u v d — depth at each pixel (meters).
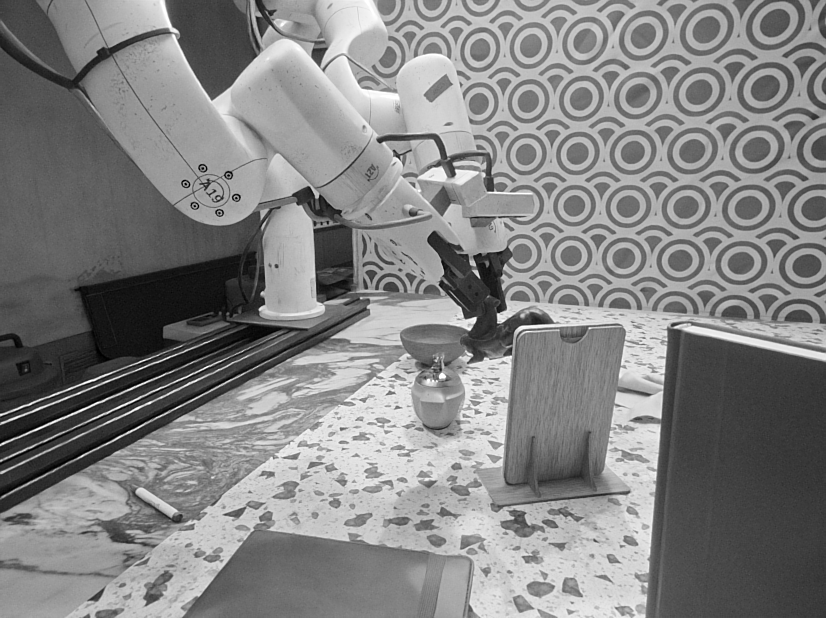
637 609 0.450
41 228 2.734
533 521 0.557
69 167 2.835
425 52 1.410
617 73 1.273
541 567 0.495
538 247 1.413
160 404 0.758
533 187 1.387
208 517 0.568
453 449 0.697
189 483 0.629
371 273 1.590
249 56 3.939
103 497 0.606
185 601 0.461
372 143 0.516
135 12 0.412
